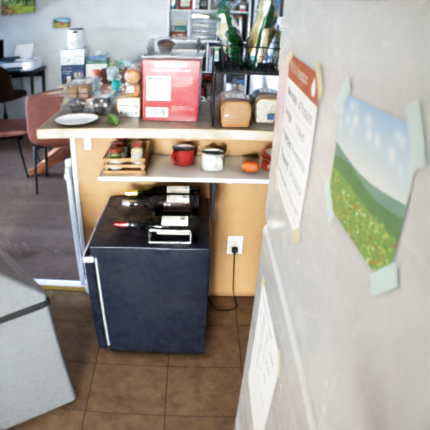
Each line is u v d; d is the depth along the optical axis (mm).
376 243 287
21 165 4162
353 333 326
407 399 222
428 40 209
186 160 1885
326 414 366
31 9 4555
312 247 465
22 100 5179
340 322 359
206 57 4668
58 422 1600
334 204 384
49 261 2691
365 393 285
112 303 1840
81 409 1680
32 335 1436
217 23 4473
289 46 581
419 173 233
